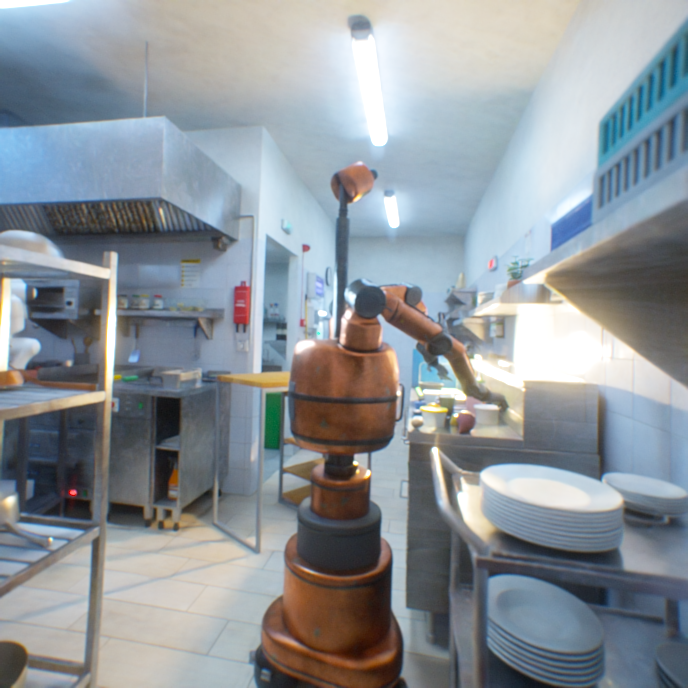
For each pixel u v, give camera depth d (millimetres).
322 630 1299
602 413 1614
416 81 2626
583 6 1952
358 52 2254
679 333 1032
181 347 3335
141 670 1532
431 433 1679
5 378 1248
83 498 2644
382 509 3015
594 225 739
